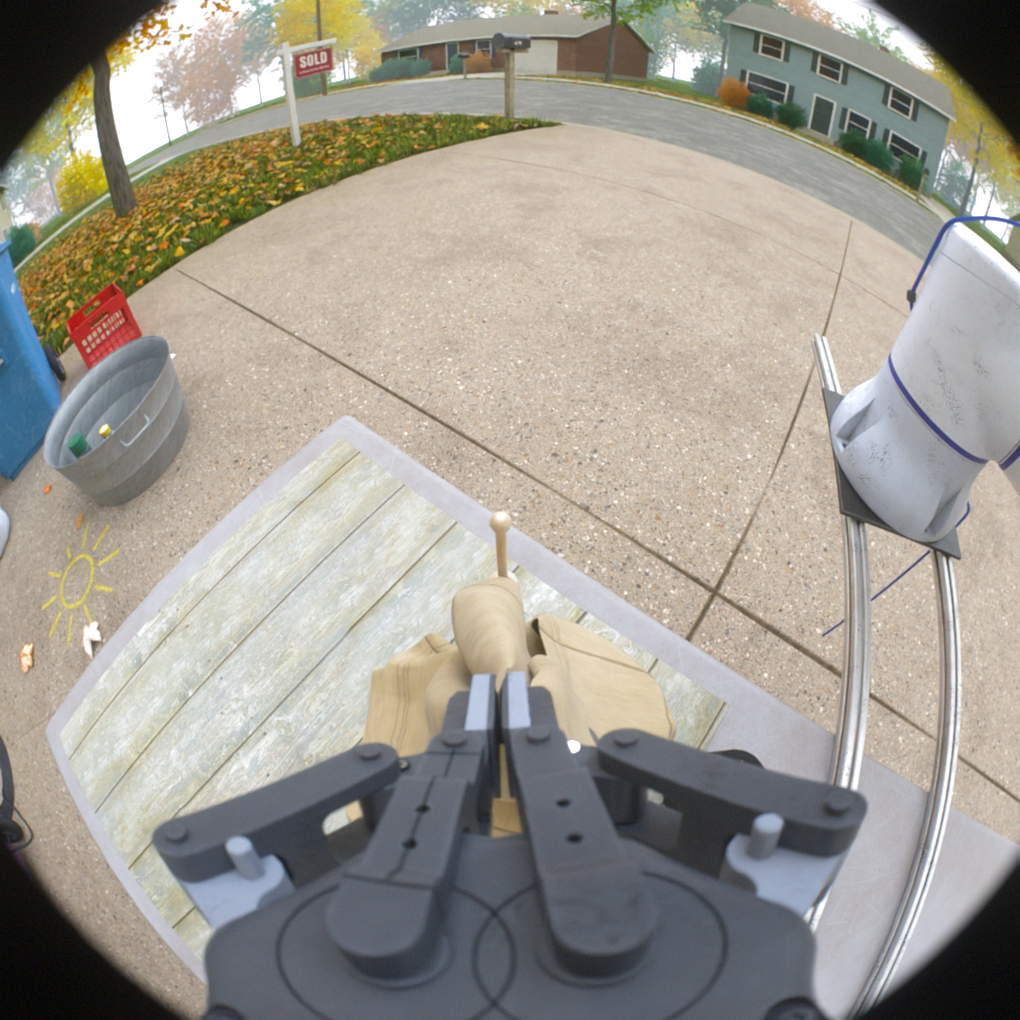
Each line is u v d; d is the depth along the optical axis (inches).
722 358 55.26
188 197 128.83
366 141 136.89
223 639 12.53
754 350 56.95
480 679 5.12
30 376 39.73
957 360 9.30
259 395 50.69
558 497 42.32
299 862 2.44
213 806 2.37
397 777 3.35
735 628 35.03
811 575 37.61
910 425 12.17
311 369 53.11
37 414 44.14
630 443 46.19
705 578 37.71
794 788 2.36
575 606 13.60
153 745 10.11
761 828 2.08
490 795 3.66
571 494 42.53
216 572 13.87
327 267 69.97
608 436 46.66
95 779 8.74
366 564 14.28
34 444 45.65
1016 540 38.98
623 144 136.97
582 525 40.67
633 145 137.41
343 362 53.72
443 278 65.39
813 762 10.50
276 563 14.18
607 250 72.43
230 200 107.62
